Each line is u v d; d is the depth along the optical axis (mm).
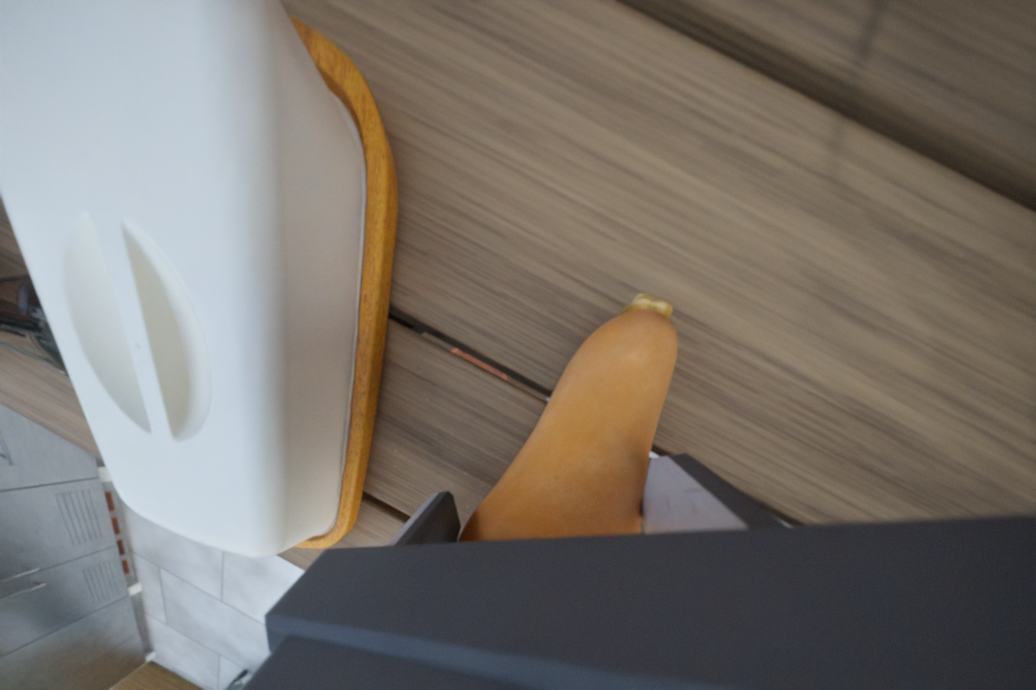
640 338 78
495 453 128
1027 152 65
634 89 75
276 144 62
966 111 65
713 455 107
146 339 83
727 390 98
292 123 63
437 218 97
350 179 84
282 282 74
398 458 141
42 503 1090
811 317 85
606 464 81
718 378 97
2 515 1005
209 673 2090
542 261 95
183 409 97
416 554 50
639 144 79
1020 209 69
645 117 77
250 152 60
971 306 77
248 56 54
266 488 101
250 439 90
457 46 79
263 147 60
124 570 1622
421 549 51
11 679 1309
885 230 75
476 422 124
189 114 57
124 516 1445
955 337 80
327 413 112
